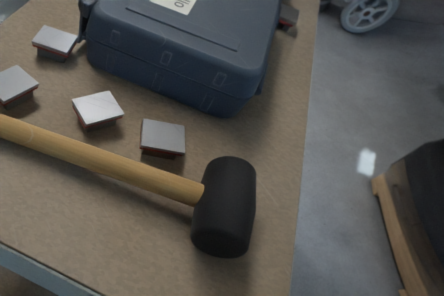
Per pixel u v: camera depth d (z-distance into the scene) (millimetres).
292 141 410
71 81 414
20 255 284
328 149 1575
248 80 358
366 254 1270
